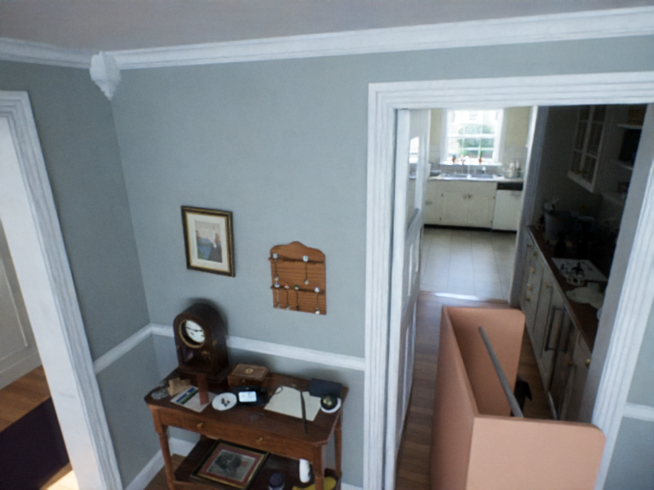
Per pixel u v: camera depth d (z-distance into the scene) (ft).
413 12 3.803
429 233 22.688
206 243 6.442
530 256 12.504
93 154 6.012
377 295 5.809
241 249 6.327
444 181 22.366
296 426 5.634
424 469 7.871
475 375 6.995
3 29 4.127
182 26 4.180
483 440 4.347
